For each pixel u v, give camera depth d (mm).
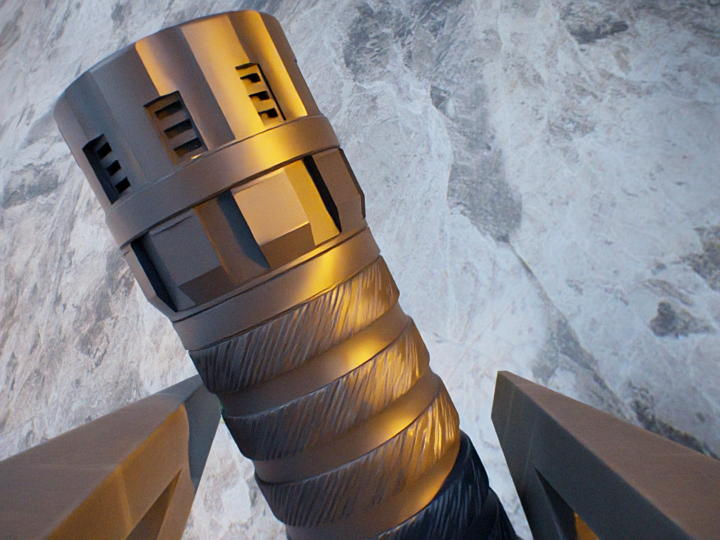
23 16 714
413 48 241
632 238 155
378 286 84
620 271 153
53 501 59
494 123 199
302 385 78
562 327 156
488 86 208
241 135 74
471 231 187
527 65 201
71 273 350
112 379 277
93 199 374
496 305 171
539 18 206
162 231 76
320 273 78
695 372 134
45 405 305
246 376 79
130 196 76
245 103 75
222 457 213
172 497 85
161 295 81
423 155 213
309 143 79
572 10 198
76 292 336
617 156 167
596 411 84
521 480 94
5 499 59
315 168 79
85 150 78
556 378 152
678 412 132
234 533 195
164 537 83
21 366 339
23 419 313
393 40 252
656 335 142
